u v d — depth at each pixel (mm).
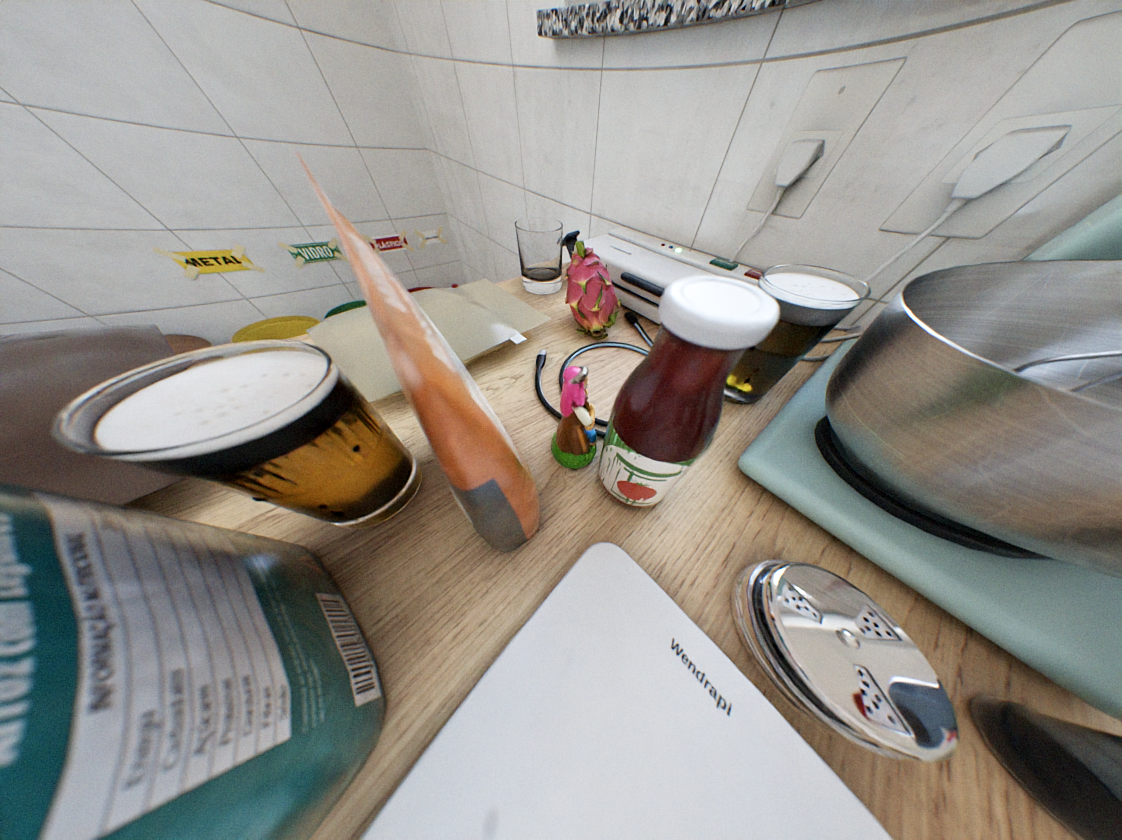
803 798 132
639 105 497
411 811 125
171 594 107
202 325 1058
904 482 174
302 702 114
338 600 172
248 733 97
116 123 815
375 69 977
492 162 868
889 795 147
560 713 140
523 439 268
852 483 214
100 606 93
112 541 110
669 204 528
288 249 1060
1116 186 289
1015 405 129
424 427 83
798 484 215
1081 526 136
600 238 479
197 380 142
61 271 885
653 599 170
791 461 228
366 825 134
